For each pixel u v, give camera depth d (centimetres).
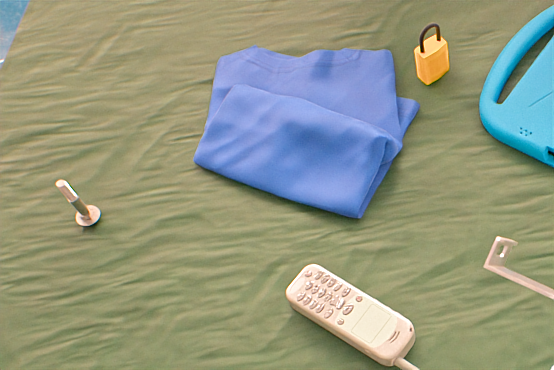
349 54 95.6
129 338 81.0
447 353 79.9
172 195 88.1
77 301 82.8
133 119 92.5
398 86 94.0
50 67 95.8
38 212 87.4
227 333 81.1
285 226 86.2
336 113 88.2
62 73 95.4
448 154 89.9
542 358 79.5
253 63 93.9
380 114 90.6
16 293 83.3
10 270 84.5
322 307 79.5
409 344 78.9
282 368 79.5
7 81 95.0
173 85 94.5
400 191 87.9
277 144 87.1
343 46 96.6
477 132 91.1
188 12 99.2
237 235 85.9
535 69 92.3
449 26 97.7
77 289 83.4
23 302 82.9
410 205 87.1
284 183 86.9
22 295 83.2
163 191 88.3
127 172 89.4
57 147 91.0
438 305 82.1
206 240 85.7
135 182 88.8
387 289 82.9
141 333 81.2
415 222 86.2
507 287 82.9
